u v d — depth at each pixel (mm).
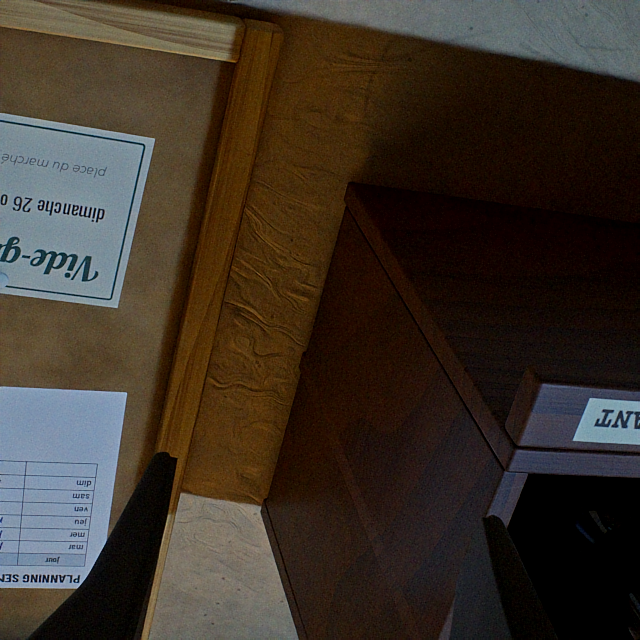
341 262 642
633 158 690
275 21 596
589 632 524
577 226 672
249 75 583
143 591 128
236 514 752
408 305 546
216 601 786
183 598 778
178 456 689
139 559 132
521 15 627
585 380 432
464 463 475
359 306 609
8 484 678
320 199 653
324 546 625
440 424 501
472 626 150
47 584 723
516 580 145
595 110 667
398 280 561
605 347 535
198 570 768
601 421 439
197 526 749
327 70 616
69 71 567
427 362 520
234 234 625
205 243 624
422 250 583
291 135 630
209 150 605
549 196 689
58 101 573
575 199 694
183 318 647
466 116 649
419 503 513
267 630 812
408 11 610
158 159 601
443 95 640
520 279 581
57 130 579
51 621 120
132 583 128
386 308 573
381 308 579
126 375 661
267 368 701
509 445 440
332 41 609
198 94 589
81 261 618
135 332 649
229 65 585
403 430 538
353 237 627
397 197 640
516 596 142
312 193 650
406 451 533
